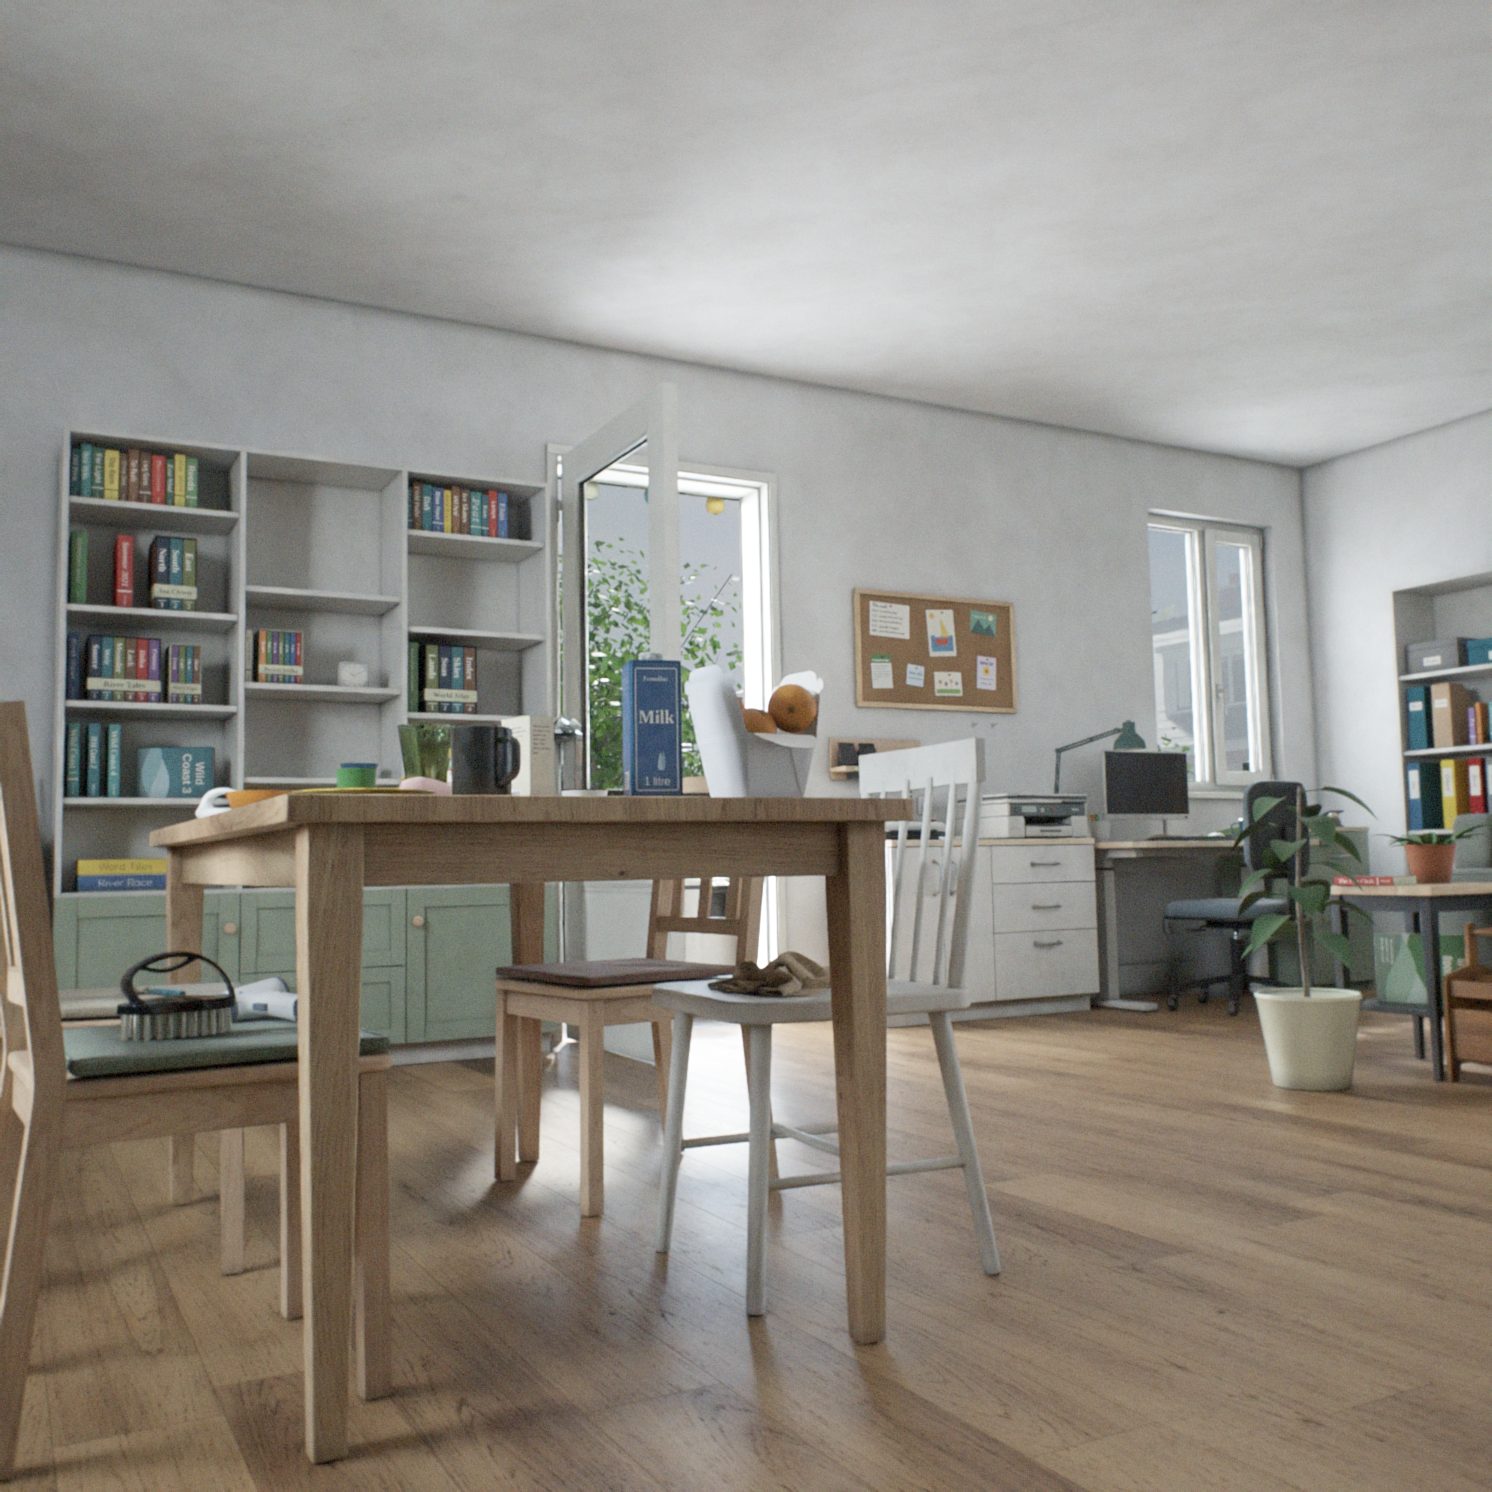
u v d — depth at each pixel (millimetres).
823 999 2100
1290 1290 2095
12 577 4476
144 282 4740
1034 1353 1849
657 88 3703
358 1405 1714
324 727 4877
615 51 3531
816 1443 1576
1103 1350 1855
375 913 4608
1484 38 3545
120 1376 1827
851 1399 1703
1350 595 7200
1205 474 7136
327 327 5028
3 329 4521
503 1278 2231
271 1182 2951
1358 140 4042
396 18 3377
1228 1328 1932
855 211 4425
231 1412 1699
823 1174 2104
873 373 5902
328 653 4904
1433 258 4858
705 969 2802
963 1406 1675
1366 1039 4866
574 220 4451
